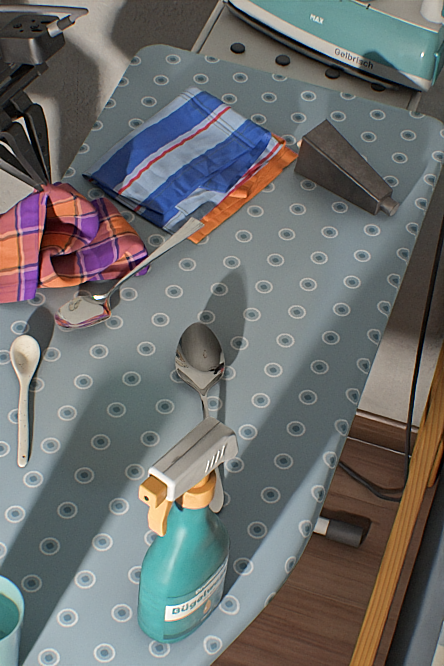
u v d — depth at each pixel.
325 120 1.671
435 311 2.343
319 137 1.657
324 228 1.639
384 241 1.634
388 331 2.404
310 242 1.624
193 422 1.455
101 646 1.293
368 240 1.633
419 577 1.896
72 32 2.185
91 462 1.416
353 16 1.802
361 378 1.511
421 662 1.816
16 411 1.447
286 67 1.845
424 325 2.142
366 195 1.645
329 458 1.442
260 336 1.533
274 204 1.657
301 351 1.524
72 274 1.551
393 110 1.775
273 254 1.608
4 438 1.426
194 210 1.631
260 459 1.433
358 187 1.646
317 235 1.632
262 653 2.306
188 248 1.604
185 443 1.157
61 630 1.300
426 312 2.124
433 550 1.919
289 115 1.754
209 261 1.594
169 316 1.540
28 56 1.388
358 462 2.554
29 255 1.518
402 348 2.421
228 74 1.793
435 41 1.778
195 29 2.115
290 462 1.434
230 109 1.705
